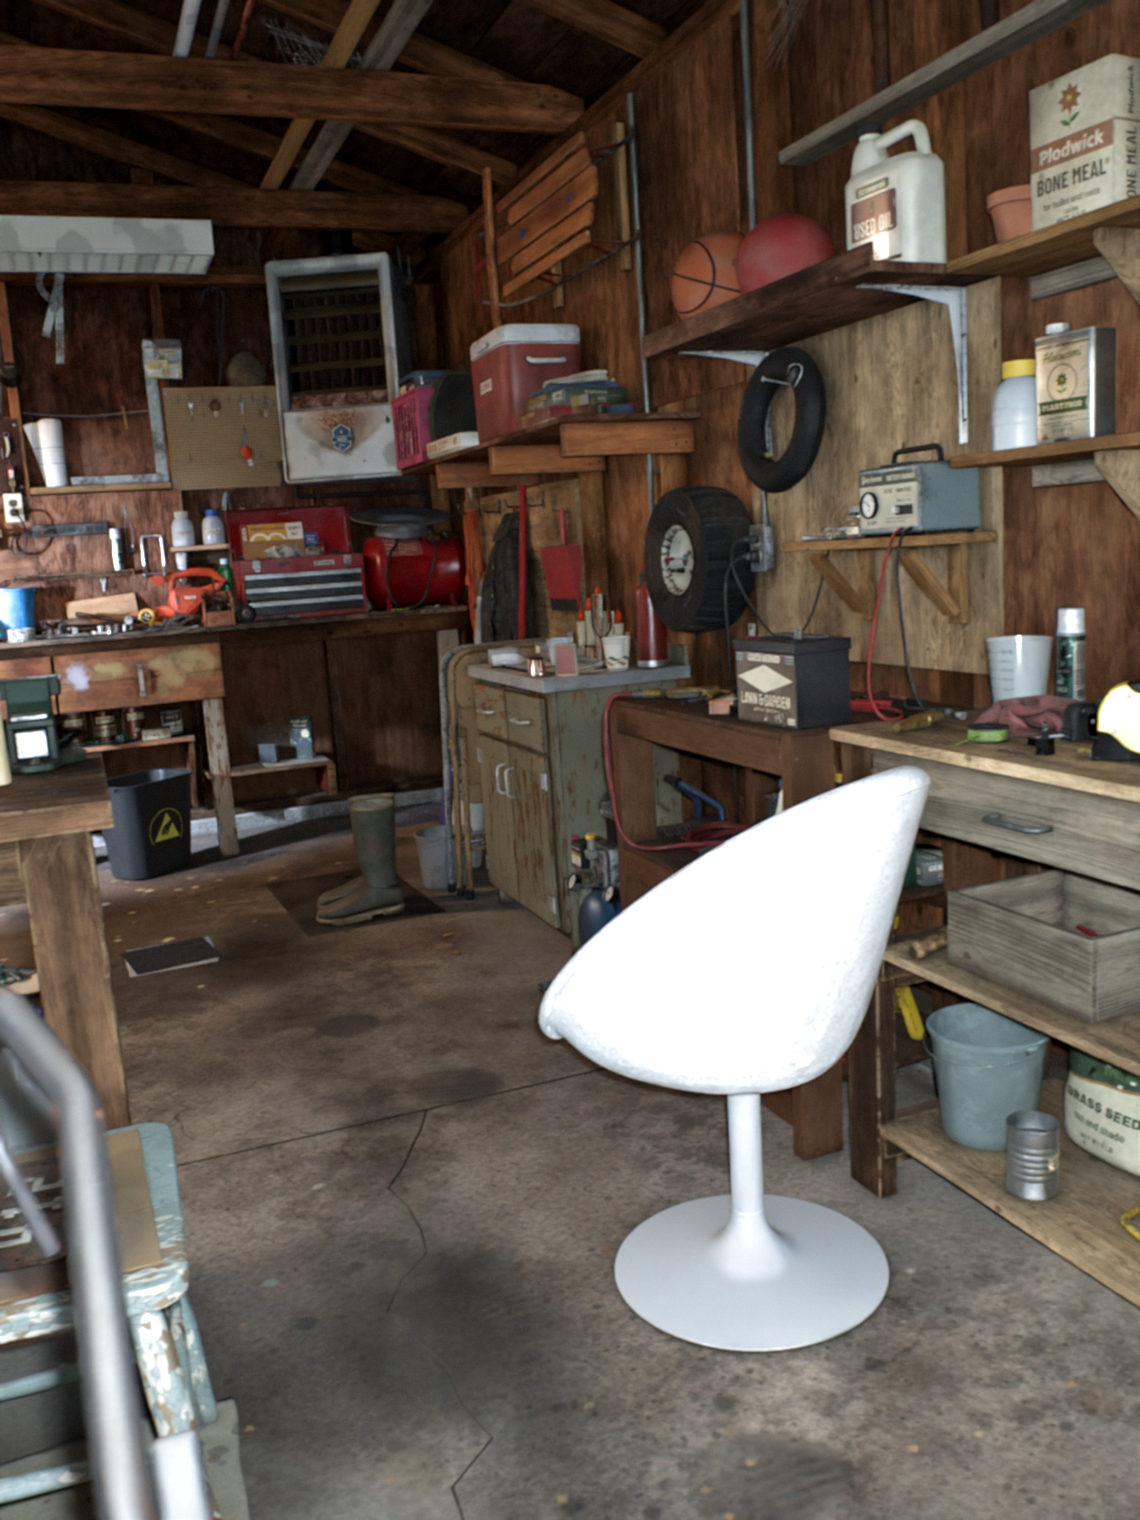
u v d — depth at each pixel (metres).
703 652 3.600
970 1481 1.465
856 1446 1.538
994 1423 1.559
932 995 2.776
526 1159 2.344
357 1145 2.443
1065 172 1.845
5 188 4.345
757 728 2.243
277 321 4.975
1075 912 1.978
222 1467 1.567
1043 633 2.325
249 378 5.332
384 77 3.629
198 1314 1.906
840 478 2.697
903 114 2.500
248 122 4.639
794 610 2.935
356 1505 1.491
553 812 3.447
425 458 4.545
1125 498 1.851
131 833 4.642
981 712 2.131
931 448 2.268
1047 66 2.133
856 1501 1.447
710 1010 1.641
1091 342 1.864
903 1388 1.638
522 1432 1.604
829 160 2.749
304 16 3.561
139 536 5.257
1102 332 1.867
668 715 2.566
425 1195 2.232
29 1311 1.178
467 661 3.961
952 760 1.777
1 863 1.575
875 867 1.625
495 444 3.865
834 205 2.754
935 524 2.236
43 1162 1.471
